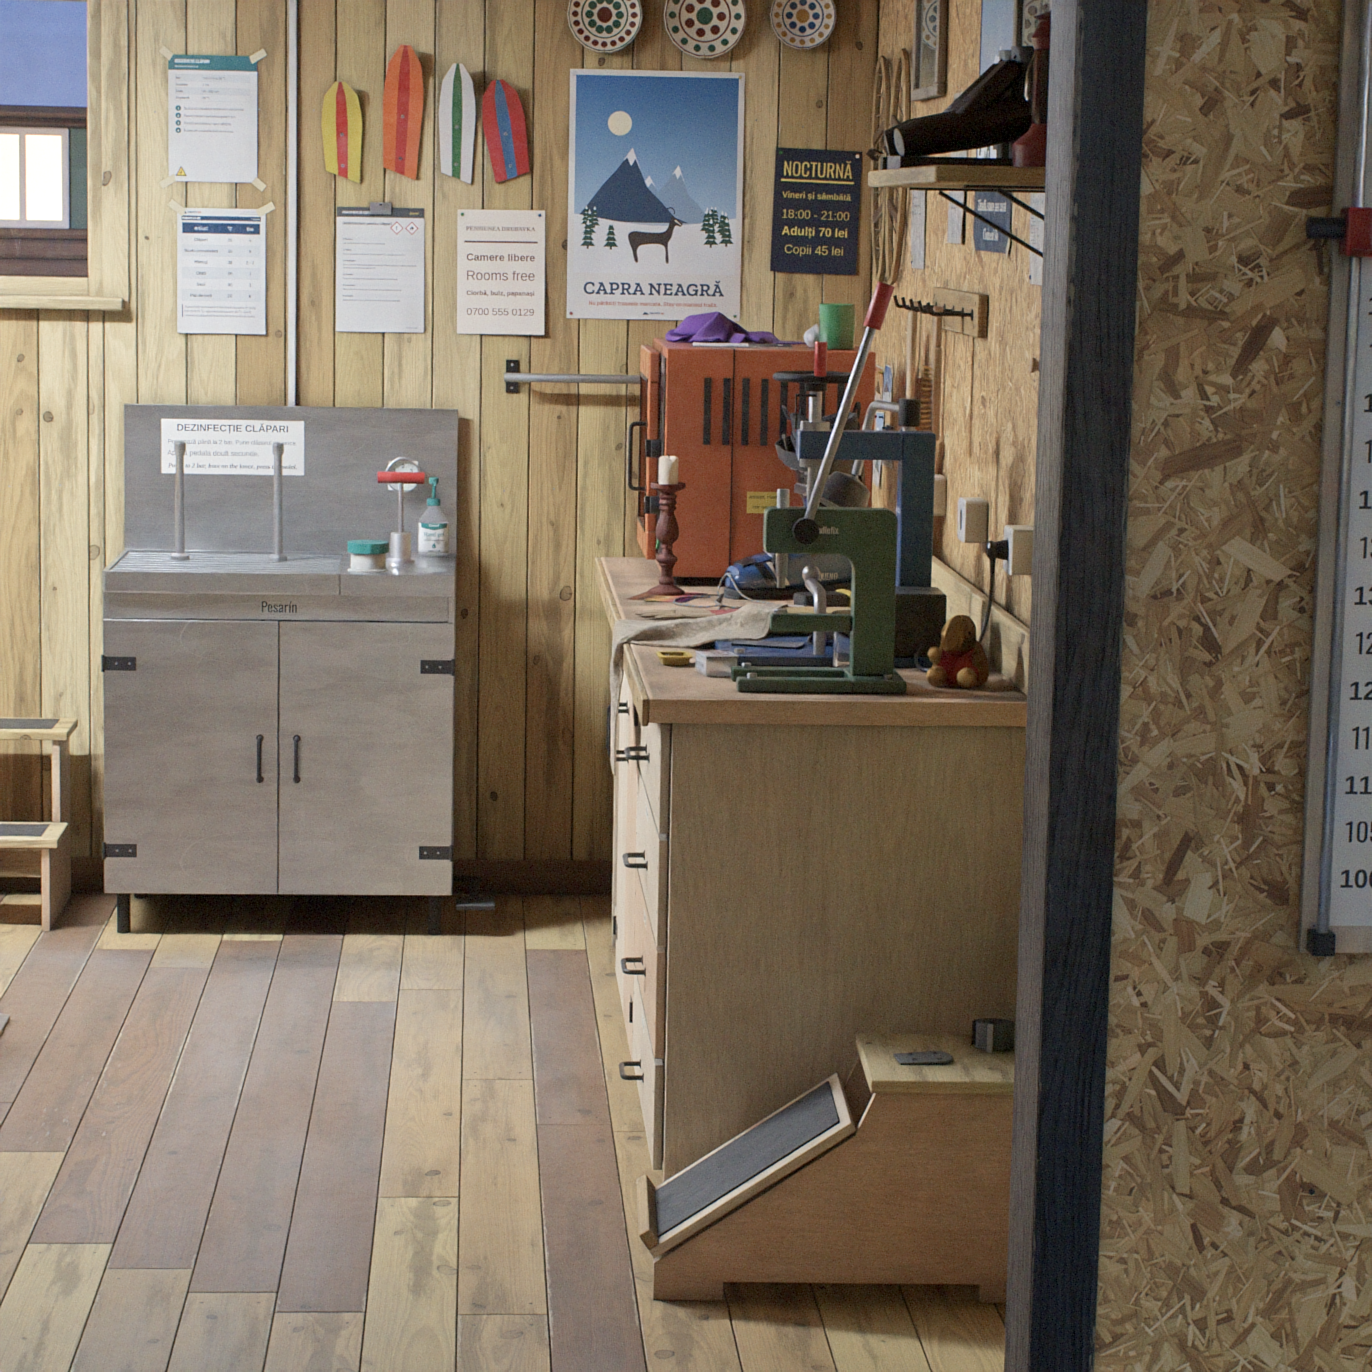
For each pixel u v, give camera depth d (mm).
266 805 7565
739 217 7952
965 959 5444
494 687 8083
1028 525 5657
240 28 7817
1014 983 5456
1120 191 3353
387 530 7976
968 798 5406
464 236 7918
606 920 7876
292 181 7861
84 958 7370
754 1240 5123
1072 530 3400
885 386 7676
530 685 8087
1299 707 3451
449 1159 5869
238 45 7822
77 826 8065
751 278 7979
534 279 7941
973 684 5504
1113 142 3345
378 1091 6311
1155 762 3449
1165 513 3412
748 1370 4830
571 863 8150
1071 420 3383
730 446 6901
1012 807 5412
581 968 7373
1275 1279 3540
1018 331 5819
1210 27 3343
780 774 5379
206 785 7549
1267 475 3413
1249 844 3469
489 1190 5691
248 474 7935
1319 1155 3523
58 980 7157
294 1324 4989
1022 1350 3571
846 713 5352
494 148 7886
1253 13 3344
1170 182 3363
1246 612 3433
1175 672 3437
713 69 7901
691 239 7951
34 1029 6730
